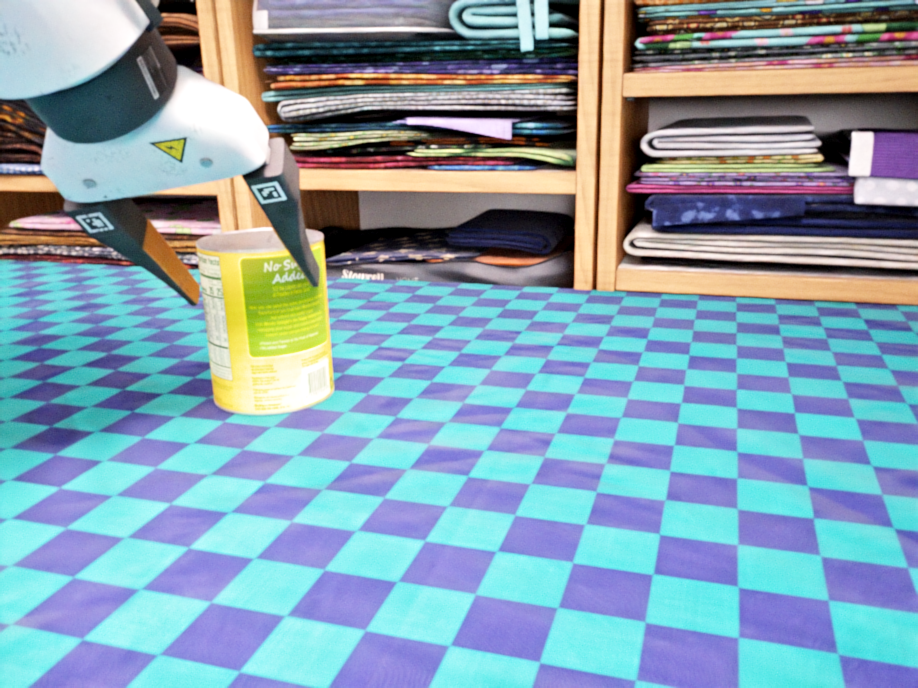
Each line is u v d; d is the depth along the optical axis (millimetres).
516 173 909
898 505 385
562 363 589
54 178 391
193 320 720
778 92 808
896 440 454
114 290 834
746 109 1112
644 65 859
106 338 673
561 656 289
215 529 378
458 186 932
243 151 383
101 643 302
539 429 478
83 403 534
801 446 449
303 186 989
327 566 347
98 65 309
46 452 463
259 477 427
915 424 474
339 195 1249
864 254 840
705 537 362
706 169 867
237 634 305
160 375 583
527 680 278
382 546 361
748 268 901
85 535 375
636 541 360
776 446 449
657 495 399
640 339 639
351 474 428
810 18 804
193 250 1069
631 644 295
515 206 1244
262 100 1025
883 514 378
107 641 303
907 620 305
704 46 822
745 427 475
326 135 971
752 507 386
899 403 504
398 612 315
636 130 1011
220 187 1021
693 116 1134
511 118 947
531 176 905
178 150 376
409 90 941
